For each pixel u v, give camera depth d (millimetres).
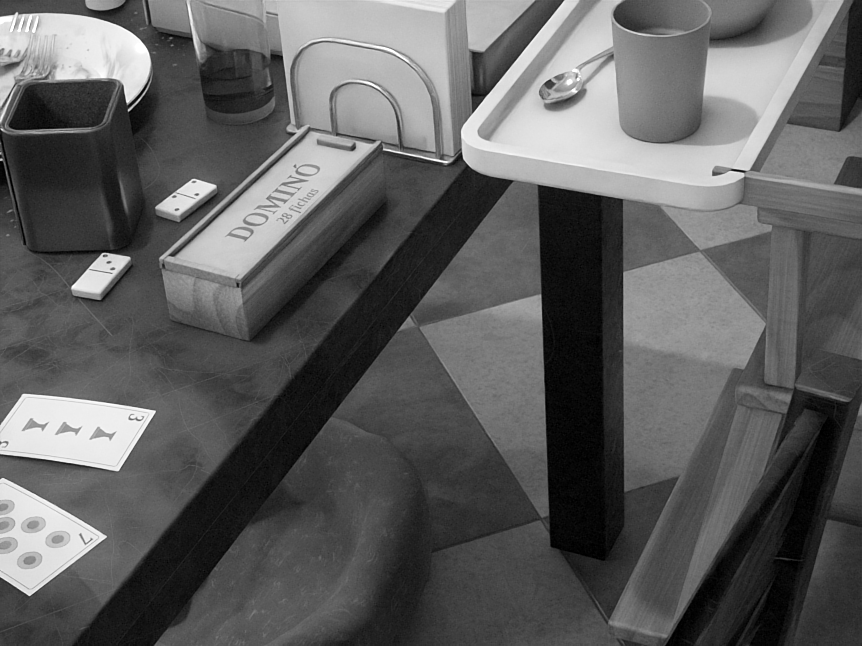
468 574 2140
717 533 1476
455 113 1420
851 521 1925
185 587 1220
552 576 2129
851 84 2909
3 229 1396
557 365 2006
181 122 1514
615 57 1337
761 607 985
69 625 1047
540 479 2269
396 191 1406
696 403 2371
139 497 1134
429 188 1407
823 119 2898
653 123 1342
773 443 1422
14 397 1224
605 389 2008
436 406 2399
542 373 2443
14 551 1098
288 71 1463
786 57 1447
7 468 1164
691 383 2406
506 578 2131
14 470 1162
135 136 1500
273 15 1571
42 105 1378
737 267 2615
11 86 1562
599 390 2001
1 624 1051
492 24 1526
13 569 1086
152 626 1189
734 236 2680
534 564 2147
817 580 2098
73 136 1306
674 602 1596
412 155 1441
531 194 2807
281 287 1281
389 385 2442
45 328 1287
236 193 1319
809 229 1296
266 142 1479
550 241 1914
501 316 2553
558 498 2119
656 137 1349
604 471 2069
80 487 1145
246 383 1221
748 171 1281
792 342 1362
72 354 1260
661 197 1289
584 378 2000
